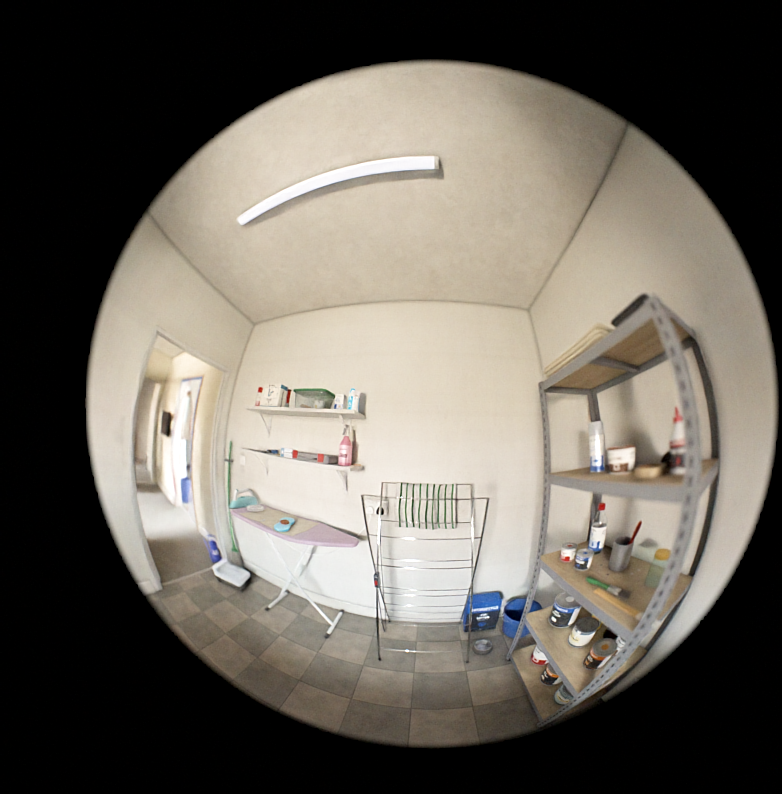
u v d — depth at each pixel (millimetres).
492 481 1187
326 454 1216
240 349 1364
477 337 1433
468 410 1298
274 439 1228
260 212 433
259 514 871
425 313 1484
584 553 467
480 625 762
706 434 176
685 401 161
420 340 1421
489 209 687
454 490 1104
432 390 1329
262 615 453
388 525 1112
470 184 547
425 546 1079
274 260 862
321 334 1443
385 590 975
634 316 281
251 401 1299
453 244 961
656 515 321
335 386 1332
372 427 1266
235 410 1276
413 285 1337
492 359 1390
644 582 179
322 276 1142
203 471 1100
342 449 1077
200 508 978
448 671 377
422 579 1010
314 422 1268
